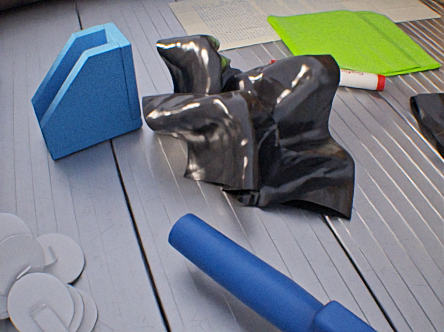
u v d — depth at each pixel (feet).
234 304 1.081
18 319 0.942
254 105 1.224
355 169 1.397
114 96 1.405
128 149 1.469
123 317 1.055
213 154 1.336
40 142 1.508
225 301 1.087
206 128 1.278
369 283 1.110
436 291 1.074
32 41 2.026
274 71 1.431
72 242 1.181
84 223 1.261
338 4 2.230
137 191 1.345
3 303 0.997
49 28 2.112
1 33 2.113
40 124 1.353
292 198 1.257
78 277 1.134
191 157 1.395
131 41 1.976
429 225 1.228
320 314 0.835
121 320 1.045
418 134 1.522
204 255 1.012
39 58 1.908
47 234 1.172
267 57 1.859
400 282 1.106
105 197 1.330
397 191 1.329
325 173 1.352
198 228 1.049
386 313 1.048
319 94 1.394
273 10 2.164
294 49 1.864
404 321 1.026
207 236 1.030
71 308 0.968
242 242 1.212
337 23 2.043
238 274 0.965
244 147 1.179
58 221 1.265
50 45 1.979
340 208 1.247
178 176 1.381
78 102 1.348
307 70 1.401
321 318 0.827
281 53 1.882
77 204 1.311
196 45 1.418
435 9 2.263
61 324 0.938
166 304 1.082
